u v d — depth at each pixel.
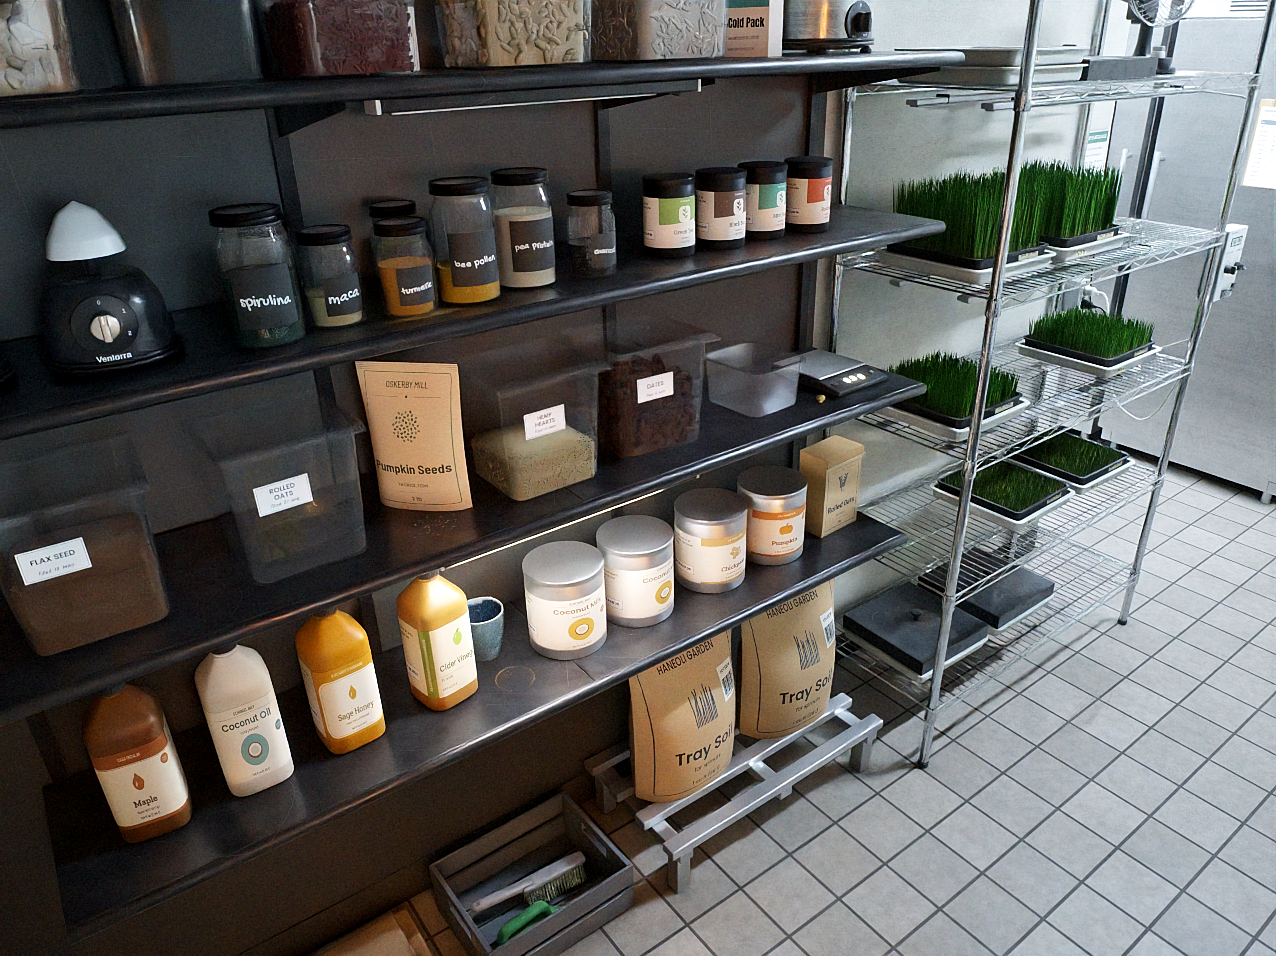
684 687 2.011
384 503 1.500
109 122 1.210
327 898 1.914
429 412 1.398
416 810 1.979
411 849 2.010
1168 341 3.690
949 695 2.640
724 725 2.079
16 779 1.436
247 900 1.791
